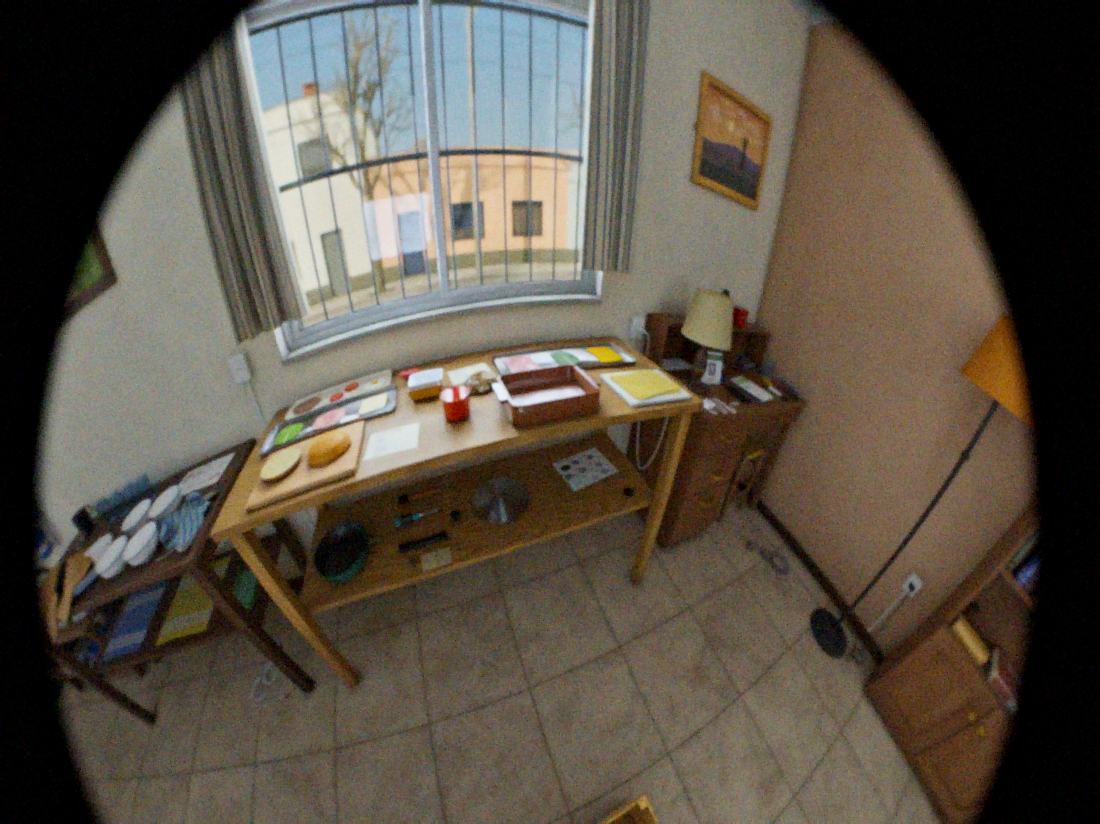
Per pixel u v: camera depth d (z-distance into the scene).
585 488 1.307
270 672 1.141
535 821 0.893
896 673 0.842
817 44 0.551
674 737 1.059
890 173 0.575
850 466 1.195
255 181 0.504
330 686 1.149
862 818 0.693
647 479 1.678
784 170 1.019
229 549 1.151
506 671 1.257
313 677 1.163
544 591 1.516
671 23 0.576
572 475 1.360
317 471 0.658
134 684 0.901
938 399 0.689
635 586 1.530
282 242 0.614
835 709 1.012
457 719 1.119
